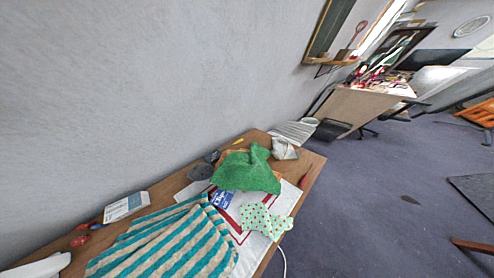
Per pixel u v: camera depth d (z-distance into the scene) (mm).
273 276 546
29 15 85
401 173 1017
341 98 1089
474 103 2105
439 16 1773
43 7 86
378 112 990
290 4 232
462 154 1212
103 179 211
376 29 1166
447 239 657
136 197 251
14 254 193
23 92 104
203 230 197
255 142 435
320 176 988
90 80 125
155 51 144
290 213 248
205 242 187
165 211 245
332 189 895
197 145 341
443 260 591
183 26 146
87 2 96
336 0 313
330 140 1324
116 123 167
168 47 150
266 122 643
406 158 1162
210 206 230
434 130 1586
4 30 83
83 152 164
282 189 290
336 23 401
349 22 494
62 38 99
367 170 1041
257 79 324
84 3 96
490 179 784
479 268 569
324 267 569
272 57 304
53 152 143
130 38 124
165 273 163
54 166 152
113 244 207
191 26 151
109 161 197
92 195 218
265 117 578
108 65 126
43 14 88
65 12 93
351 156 1181
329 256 600
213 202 242
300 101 862
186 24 147
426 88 1723
